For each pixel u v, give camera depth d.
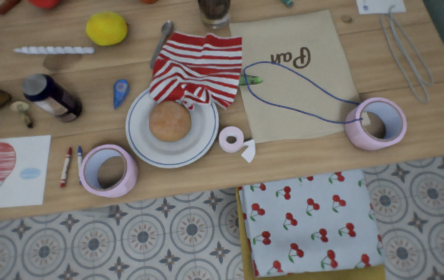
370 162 0.557
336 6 0.682
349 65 0.629
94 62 0.652
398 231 1.210
